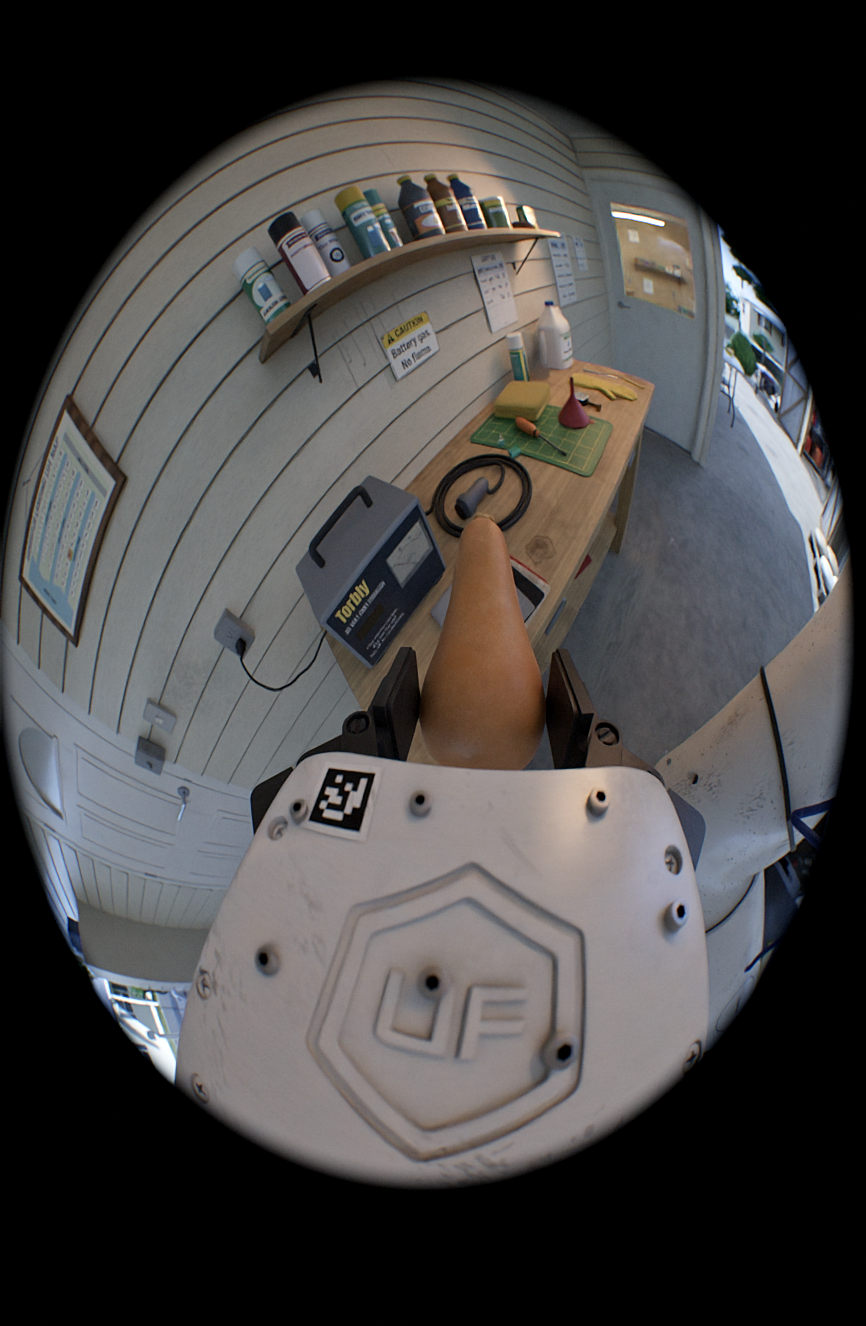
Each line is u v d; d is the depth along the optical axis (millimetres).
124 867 359
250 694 730
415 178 203
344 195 148
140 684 412
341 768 53
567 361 760
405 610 543
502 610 116
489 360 747
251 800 68
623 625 1137
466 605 122
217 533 478
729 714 83
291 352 399
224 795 788
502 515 590
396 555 463
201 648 550
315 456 578
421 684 508
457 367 690
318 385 488
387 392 611
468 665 106
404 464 761
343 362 493
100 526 199
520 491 598
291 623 747
